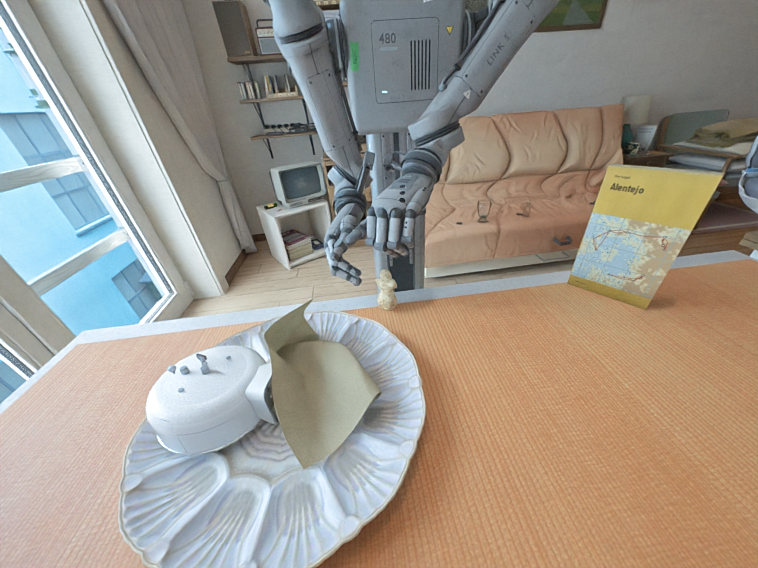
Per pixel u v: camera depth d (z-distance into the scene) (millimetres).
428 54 608
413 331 446
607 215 436
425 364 389
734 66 2574
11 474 301
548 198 2247
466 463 282
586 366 369
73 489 285
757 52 2535
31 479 296
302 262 2391
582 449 286
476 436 303
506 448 291
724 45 2469
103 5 1321
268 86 2051
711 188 346
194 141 1841
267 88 2057
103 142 1429
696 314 436
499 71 411
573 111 2243
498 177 2292
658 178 377
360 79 618
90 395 382
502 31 387
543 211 1981
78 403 372
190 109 1786
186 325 499
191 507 255
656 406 318
